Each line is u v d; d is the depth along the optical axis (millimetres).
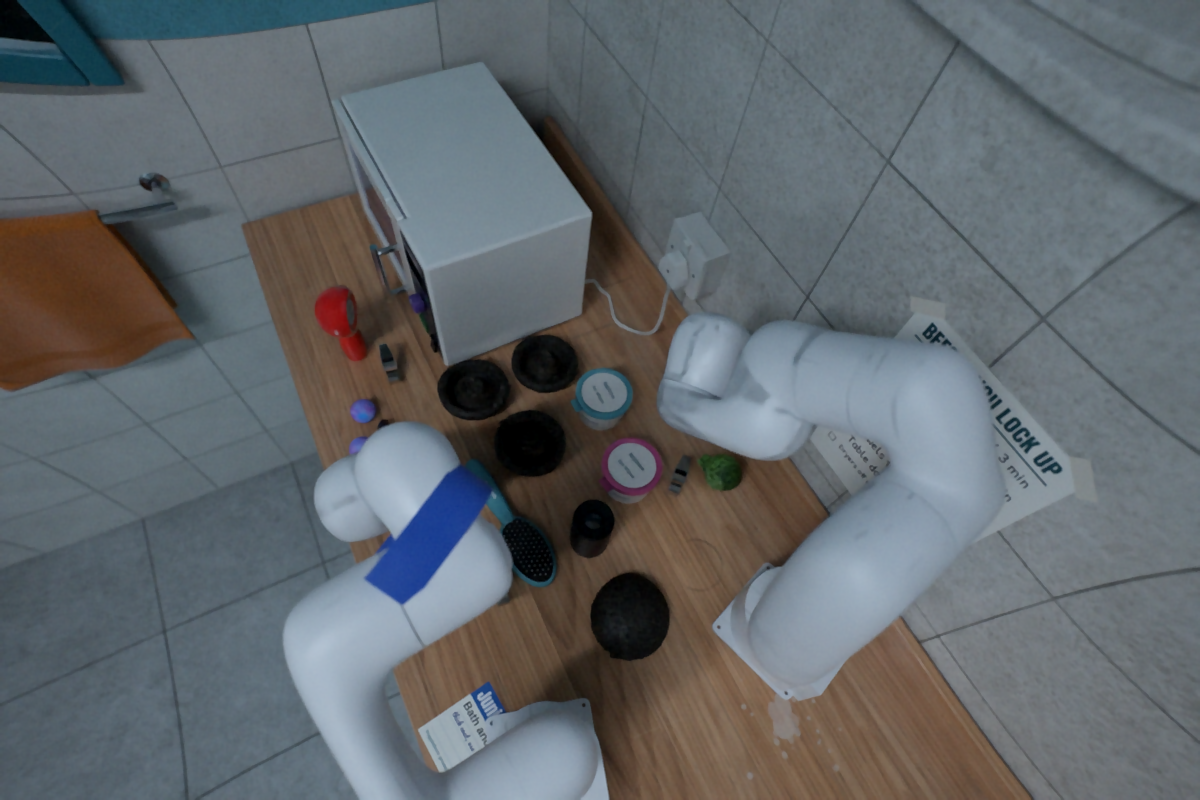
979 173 527
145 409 1430
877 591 428
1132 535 529
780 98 698
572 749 533
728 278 915
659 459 918
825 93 640
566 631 849
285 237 1131
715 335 607
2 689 1558
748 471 989
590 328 1096
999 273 544
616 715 805
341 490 578
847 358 479
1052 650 643
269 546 1749
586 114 1133
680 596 885
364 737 454
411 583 460
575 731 546
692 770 783
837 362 484
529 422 963
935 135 550
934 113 543
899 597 431
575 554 900
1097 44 440
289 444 1797
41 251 981
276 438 1746
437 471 482
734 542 930
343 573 478
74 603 1641
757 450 546
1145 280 455
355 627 446
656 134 950
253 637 1634
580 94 1125
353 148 948
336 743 451
